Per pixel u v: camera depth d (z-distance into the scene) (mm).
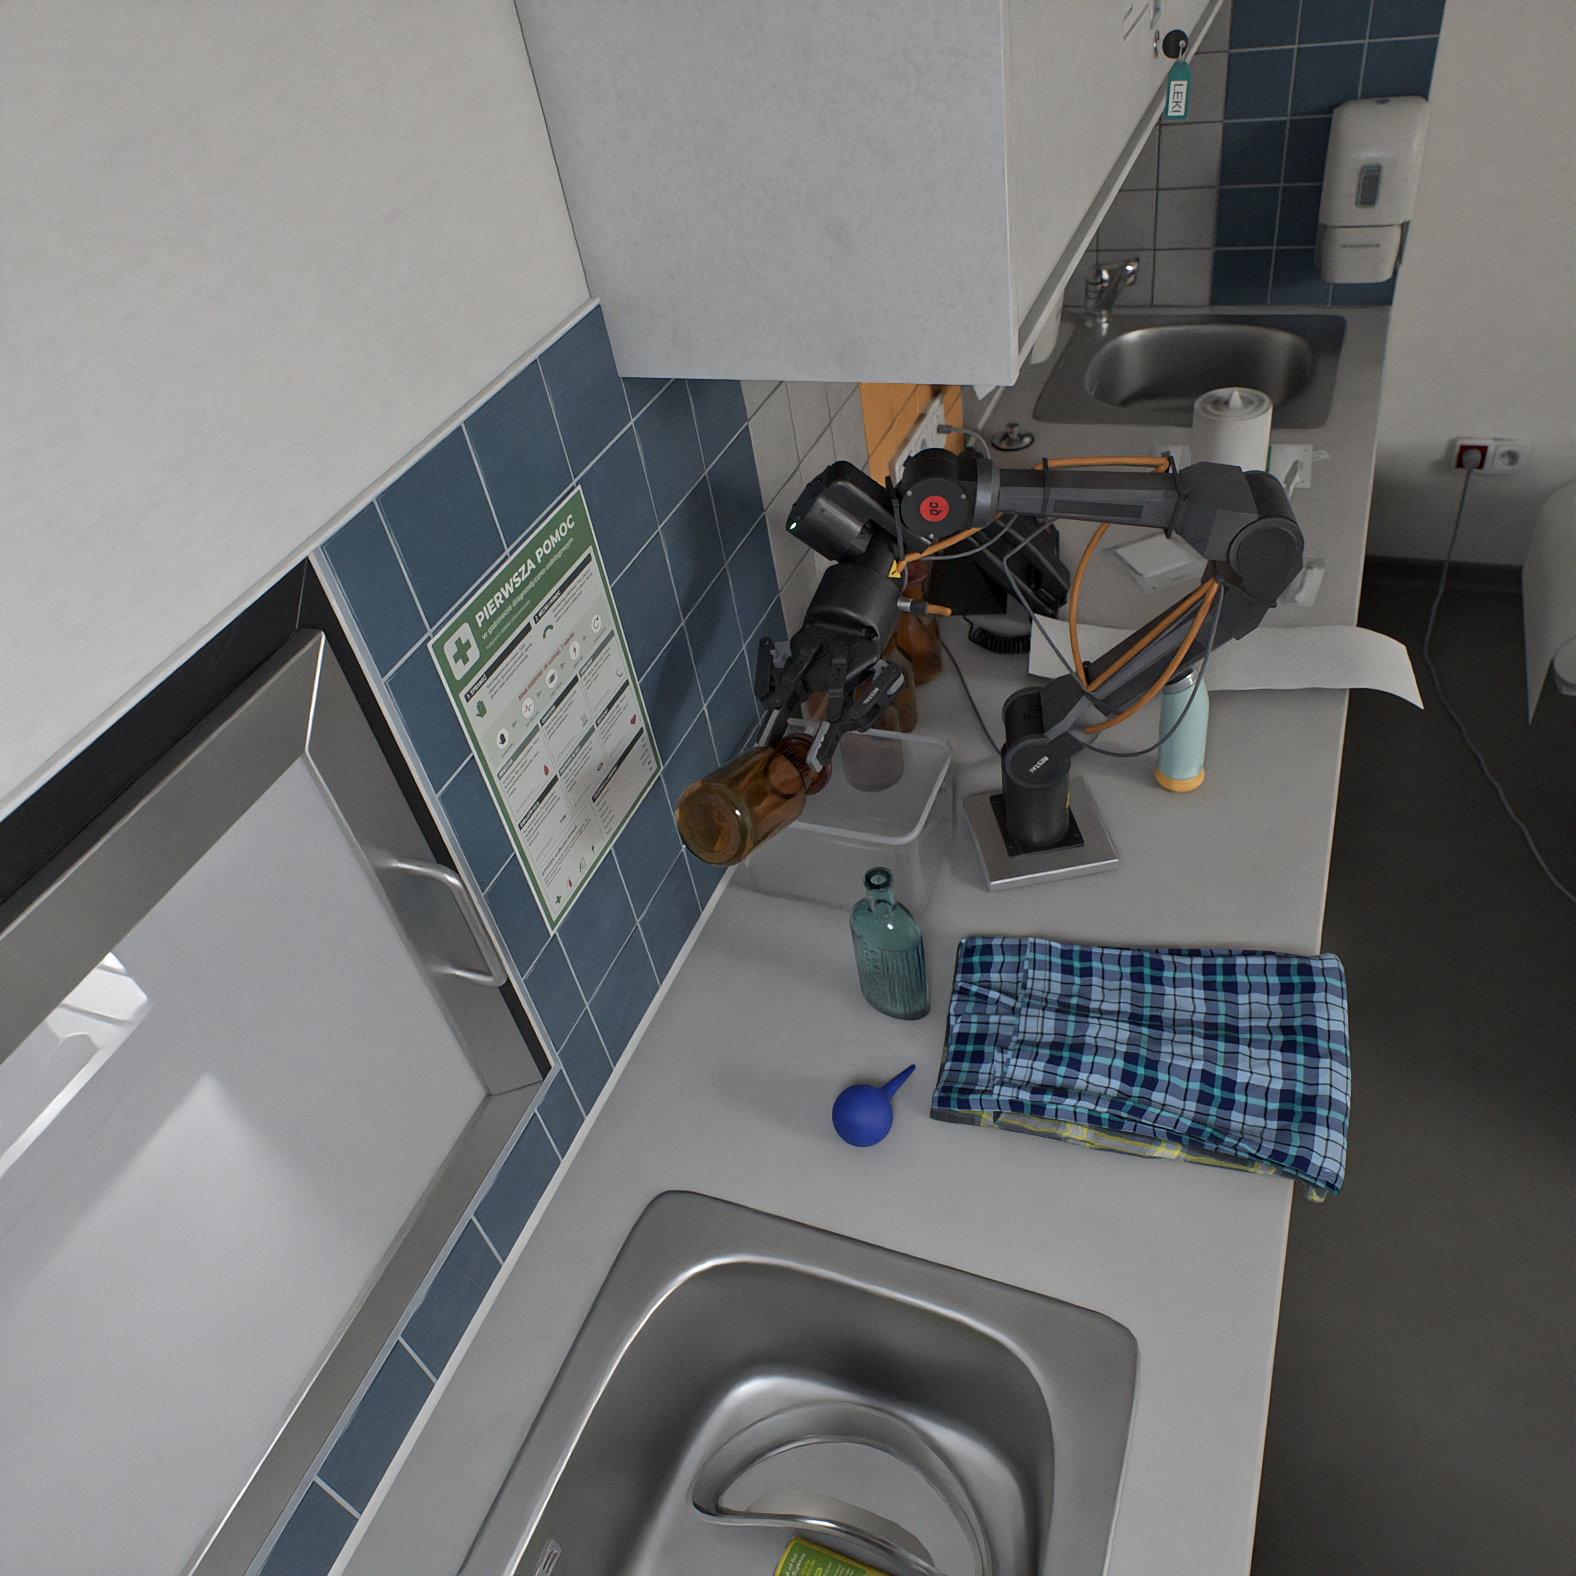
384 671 779
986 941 1160
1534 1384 1635
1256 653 1420
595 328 940
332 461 723
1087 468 1834
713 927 1264
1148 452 1842
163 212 599
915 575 1416
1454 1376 1656
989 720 1440
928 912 1235
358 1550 874
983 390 1702
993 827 1289
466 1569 851
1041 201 859
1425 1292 1742
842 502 1020
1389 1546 1526
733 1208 1022
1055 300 952
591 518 973
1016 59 752
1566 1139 1876
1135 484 1001
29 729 574
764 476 1259
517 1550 857
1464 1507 1544
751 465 1227
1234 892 1194
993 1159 1023
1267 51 1901
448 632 829
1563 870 2251
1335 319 2068
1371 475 1705
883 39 744
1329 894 2292
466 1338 975
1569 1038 2000
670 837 1181
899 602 1038
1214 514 977
